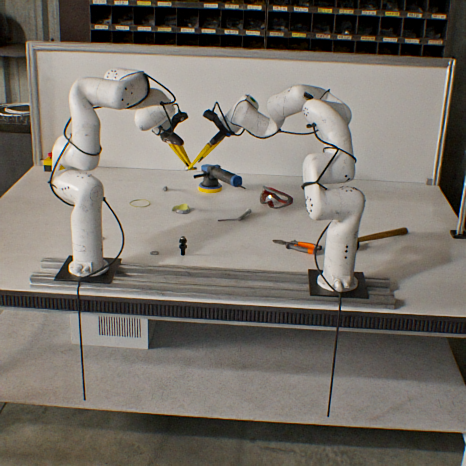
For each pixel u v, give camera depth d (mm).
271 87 3244
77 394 2556
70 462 2569
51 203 2971
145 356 2801
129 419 2812
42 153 3434
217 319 2225
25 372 2668
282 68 3209
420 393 2629
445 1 3291
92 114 2118
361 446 2706
